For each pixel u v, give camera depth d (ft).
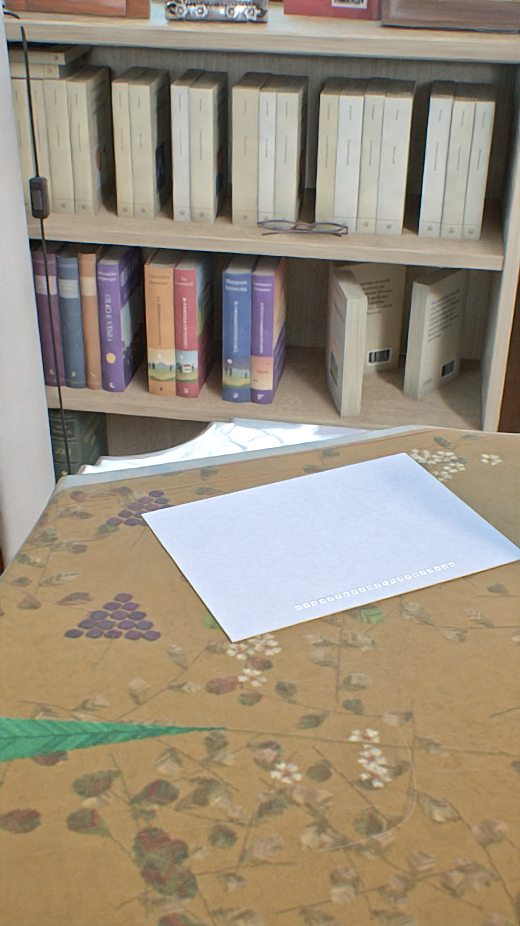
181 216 5.732
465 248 5.439
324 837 1.507
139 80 5.550
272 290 5.757
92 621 1.891
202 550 2.072
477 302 6.424
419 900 1.424
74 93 5.513
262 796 1.567
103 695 1.738
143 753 1.635
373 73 5.917
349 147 5.424
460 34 4.972
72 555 2.051
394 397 6.158
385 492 2.254
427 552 2.075
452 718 1.706
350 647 1.845
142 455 2.389
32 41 5.191
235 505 2.206
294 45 5.003
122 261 5.898
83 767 1.609
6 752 1.629
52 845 1.490
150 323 5.947
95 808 1.545
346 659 1.820
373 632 1.880
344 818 1.536
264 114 5.413
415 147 6.064
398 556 2.063
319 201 5.574
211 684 1.764
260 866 1.465
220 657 1.820
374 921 1.396
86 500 2.215
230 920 1.395
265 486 2.268
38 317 6.044
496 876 1.457
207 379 6.322
